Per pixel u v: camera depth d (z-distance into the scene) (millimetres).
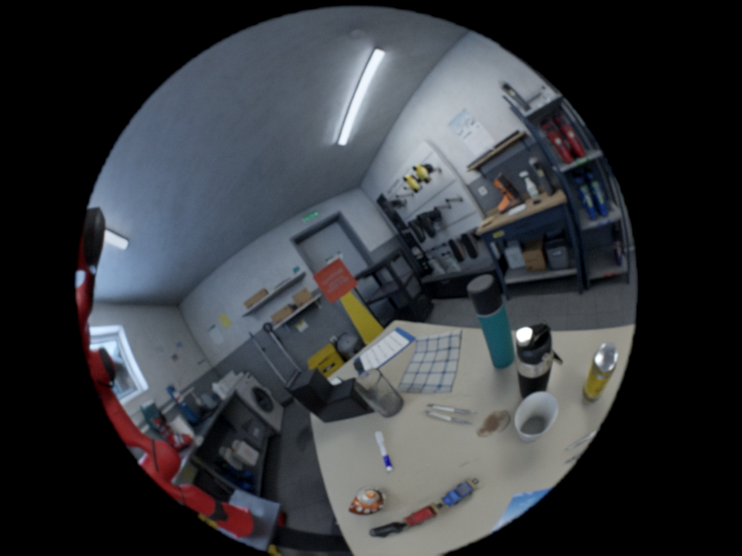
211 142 552
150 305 1074
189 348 1565
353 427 427
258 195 1486
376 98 944
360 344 2277
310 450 1079
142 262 673
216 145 608
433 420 305
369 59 427
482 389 287
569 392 84
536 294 998
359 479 227
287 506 414
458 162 1295
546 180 511
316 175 1850
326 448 376
